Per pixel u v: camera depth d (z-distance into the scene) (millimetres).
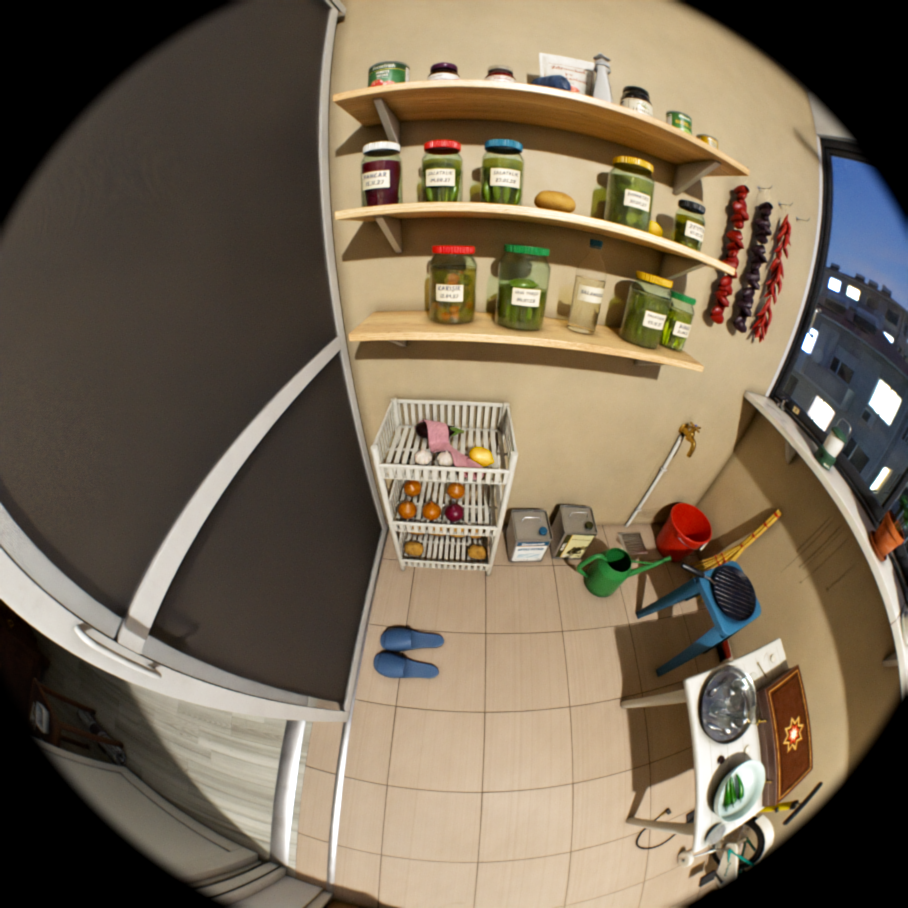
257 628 463
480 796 581
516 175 455
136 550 224
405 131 476
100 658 109
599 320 815
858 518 334
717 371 862
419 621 1131
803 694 276
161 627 222
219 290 320
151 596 216
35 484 80
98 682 464
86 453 158
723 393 919
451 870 313
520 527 1281
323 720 605
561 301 791
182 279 259
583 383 969
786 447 717
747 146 271
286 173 366
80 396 135
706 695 463
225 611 381
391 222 577
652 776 527
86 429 147
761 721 310
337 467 861
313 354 659
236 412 438
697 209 420
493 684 930
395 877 267
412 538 1452
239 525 423
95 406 167
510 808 534
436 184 490
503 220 648
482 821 496
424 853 377
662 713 735
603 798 508
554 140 472
